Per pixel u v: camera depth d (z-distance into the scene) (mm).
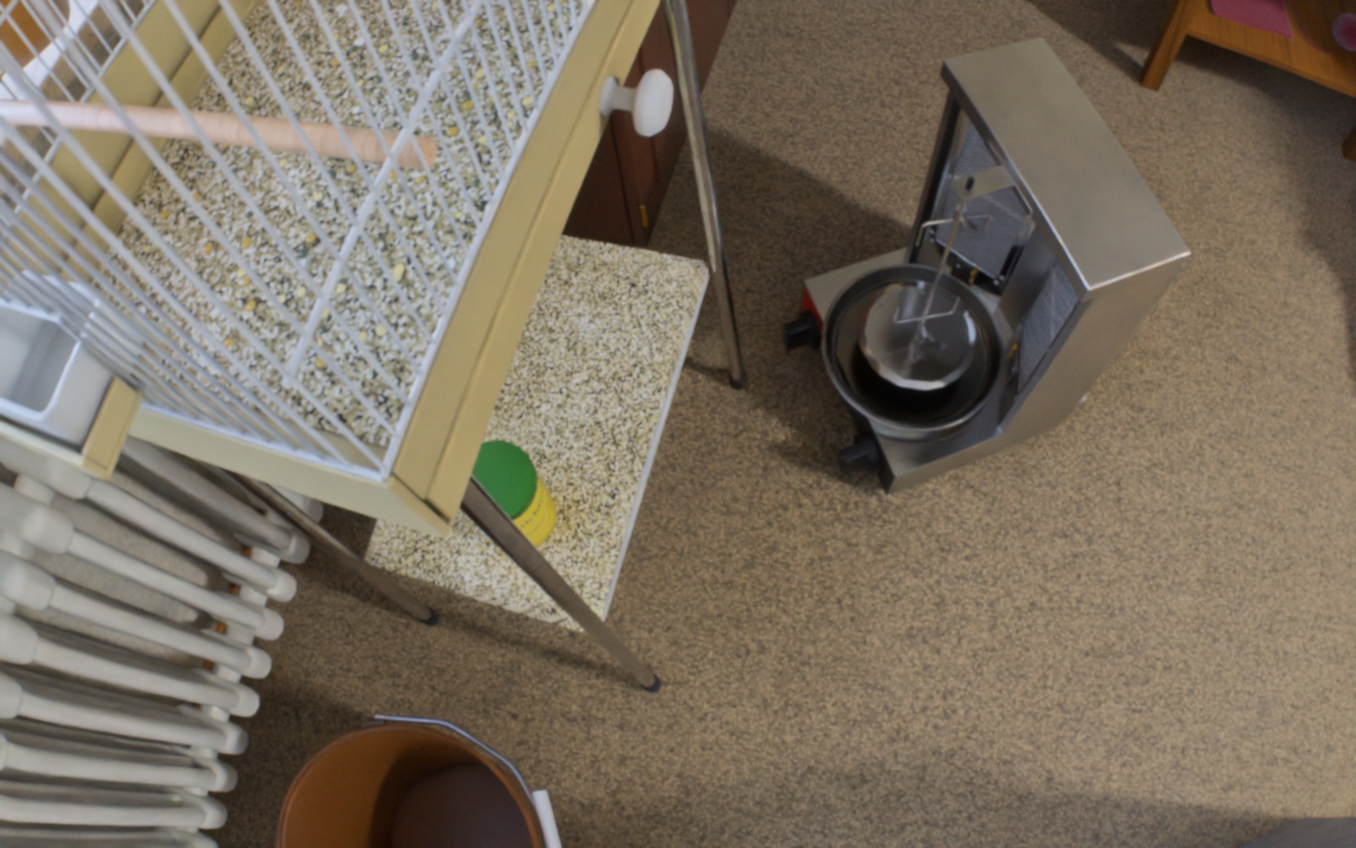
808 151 1431
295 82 491
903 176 1407
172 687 814
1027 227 1041
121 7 634
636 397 946
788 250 1365
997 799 1066
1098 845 1032
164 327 325
